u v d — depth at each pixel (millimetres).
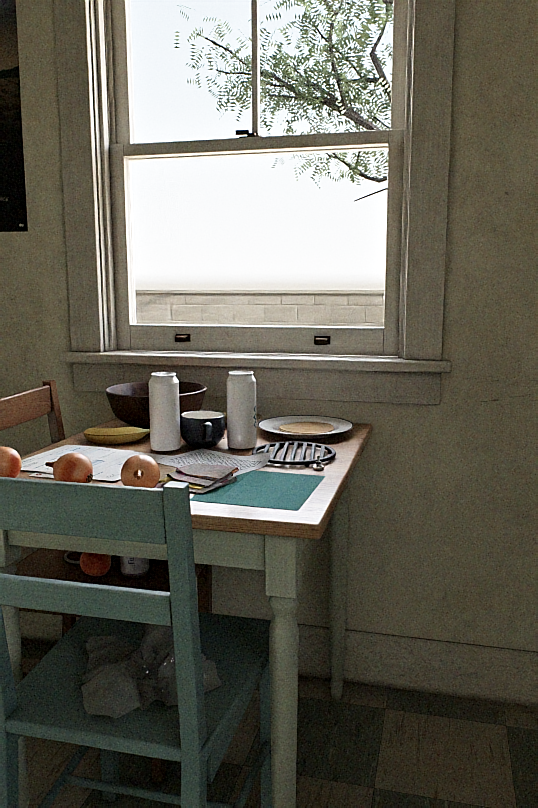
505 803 1531
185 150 1923
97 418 2070
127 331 2054
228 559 1204
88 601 1003
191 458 1495
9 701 1105
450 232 1744
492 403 1787
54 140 1958
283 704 1216
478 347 1773
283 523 1105
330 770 1636
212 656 1280
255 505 1183
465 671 1905
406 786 1583
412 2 1696
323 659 2002
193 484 1275
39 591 1020
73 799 1547
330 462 1461
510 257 1719
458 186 1721
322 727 1793
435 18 1653
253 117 1916
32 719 1098
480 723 1807
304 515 1134
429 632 1930
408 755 1686
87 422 2080
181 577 948
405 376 1812
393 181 1804
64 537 1277
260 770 1435
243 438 1554
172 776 1618
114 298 2040
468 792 1564
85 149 1919
